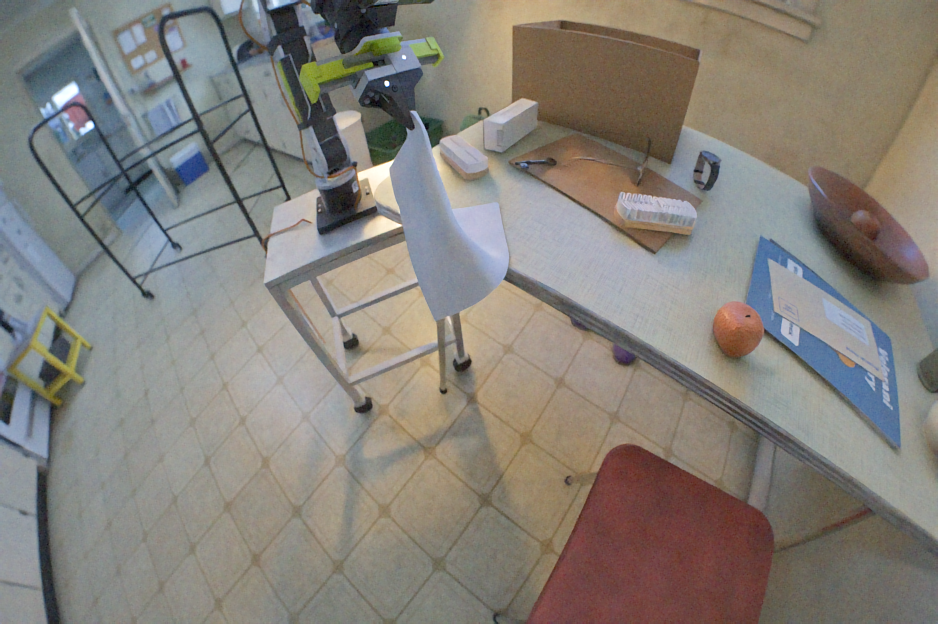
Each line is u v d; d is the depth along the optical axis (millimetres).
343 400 1073
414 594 704
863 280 322
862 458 178
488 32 1252
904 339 243
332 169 594
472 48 1364
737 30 646
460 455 945
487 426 997
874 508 156
